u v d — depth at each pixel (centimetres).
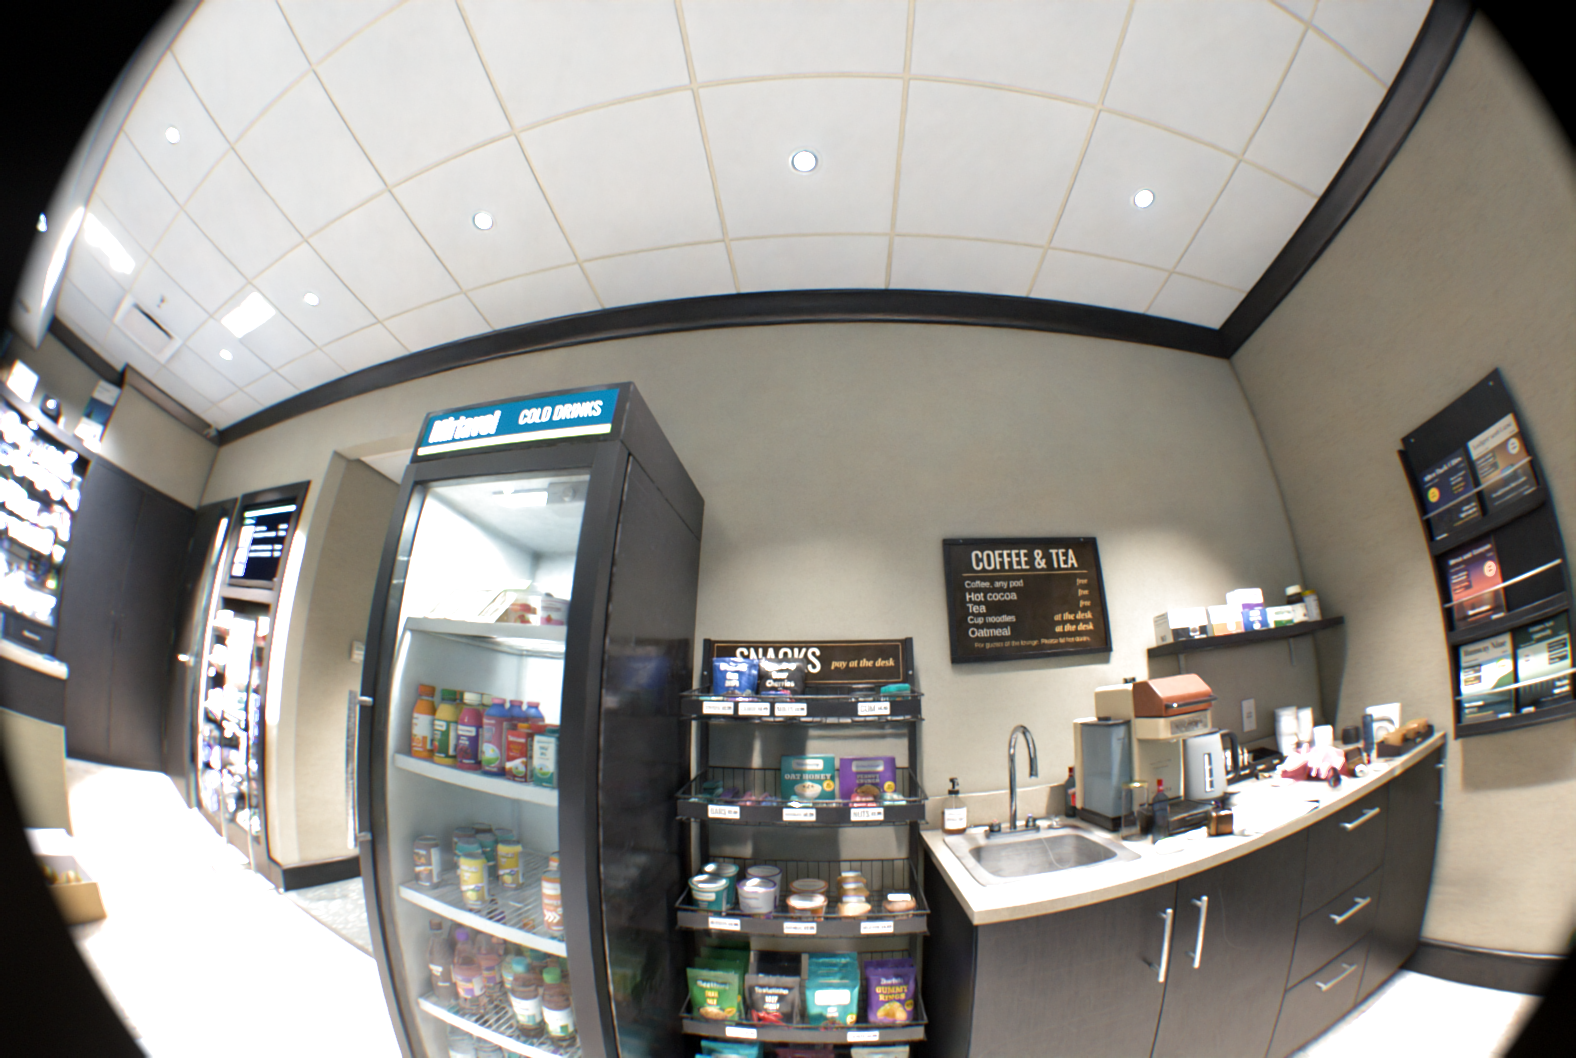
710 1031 74.8
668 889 97.5
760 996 81.5
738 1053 79.0
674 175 126.6
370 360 181.1
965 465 163.1
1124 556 150.9
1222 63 65.0
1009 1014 60.5
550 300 172.8
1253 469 161.7
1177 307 169.8
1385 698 94.8
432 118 82.5
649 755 97.9
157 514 133.2
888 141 117.7
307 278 118.5
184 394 138.4
